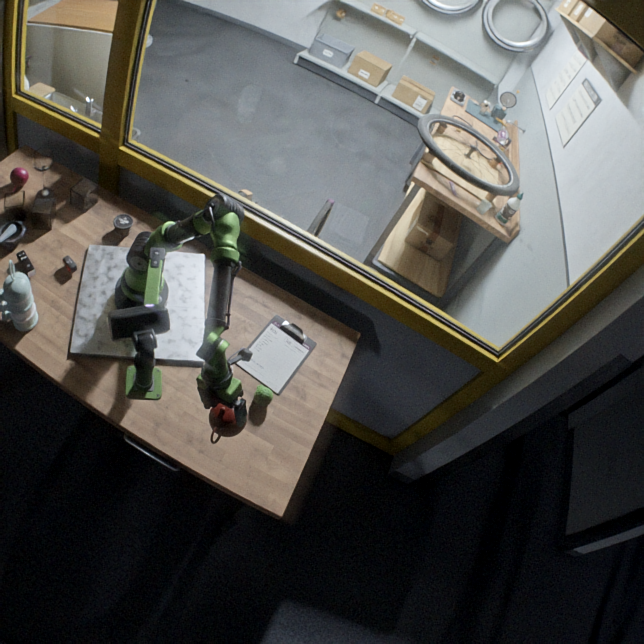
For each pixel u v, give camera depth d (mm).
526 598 2055
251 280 1545
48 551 1425
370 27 4214
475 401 1758
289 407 1339
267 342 1430
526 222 2177
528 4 3396
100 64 2434
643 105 1366
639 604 2248
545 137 2469
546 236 1857
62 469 1642
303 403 1364
